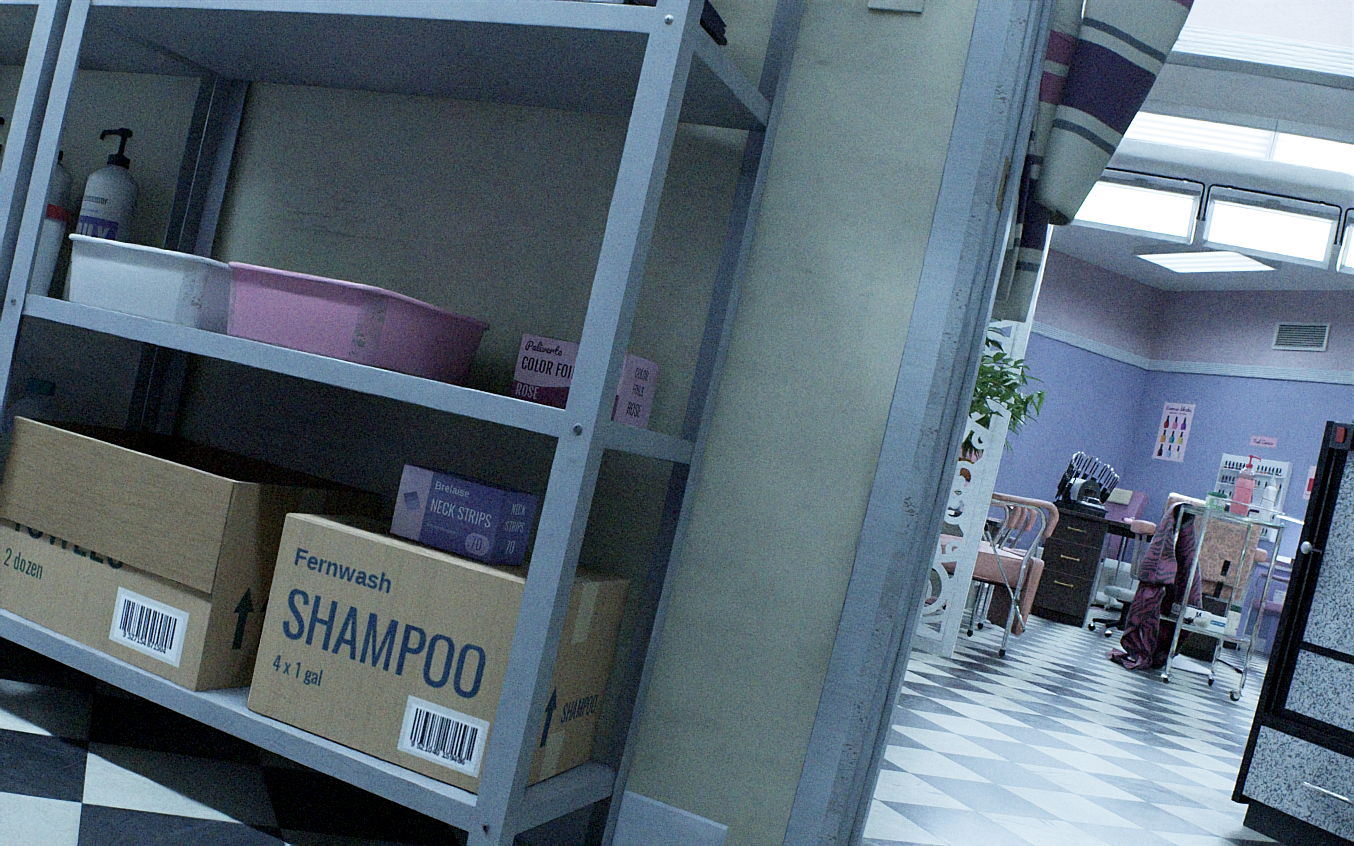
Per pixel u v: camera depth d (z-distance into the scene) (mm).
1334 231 8202
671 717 1629
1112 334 12545
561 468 1311
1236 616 5769
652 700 1642
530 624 1321
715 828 1588
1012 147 1488
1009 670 4953
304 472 1899
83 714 1796
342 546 1460
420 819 1694
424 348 1565
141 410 2011
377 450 1842
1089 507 8386
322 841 1531
